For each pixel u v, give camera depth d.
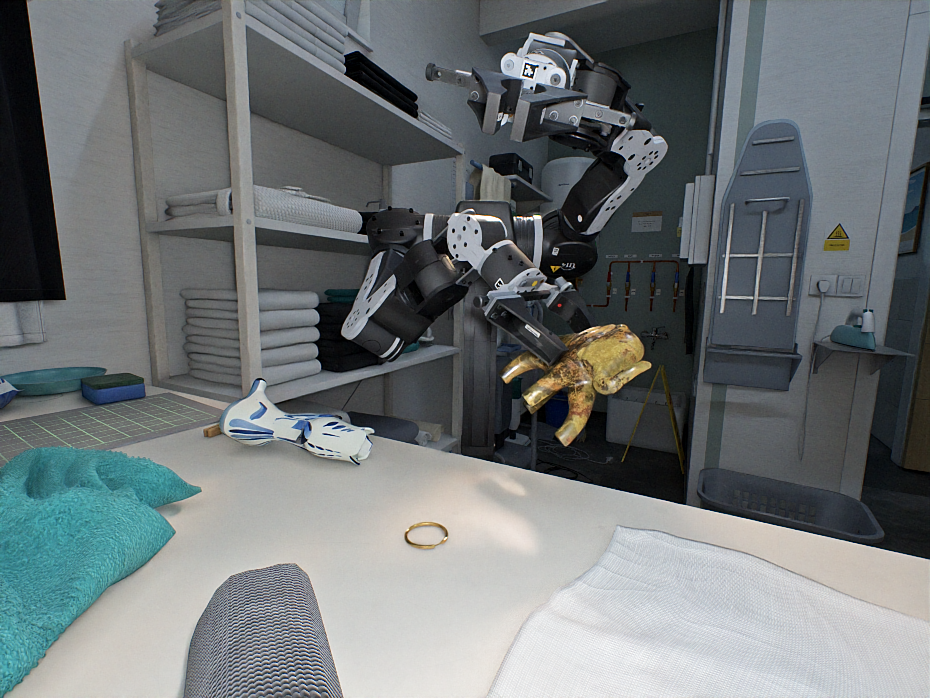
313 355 1.067
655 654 0.224
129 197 0.955
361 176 1.605
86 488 0.290
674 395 3.155
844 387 1.781
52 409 0.638
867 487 2.426
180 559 0.302
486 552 0.316
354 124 1.261
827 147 1.720
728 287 1.873
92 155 0.891
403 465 0.465
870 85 1.643
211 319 0.975
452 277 0.553
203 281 1.115
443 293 0.551
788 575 0.290
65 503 0.274
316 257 1.444
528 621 0.242
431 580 0.285
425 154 1.539
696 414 2.047
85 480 0.325
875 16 1.615
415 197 1.923
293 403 1.198
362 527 0.346
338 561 0.303
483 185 1.665
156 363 0.996
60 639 0.233
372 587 0.278
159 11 0.922
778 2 1.740
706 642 0.237
